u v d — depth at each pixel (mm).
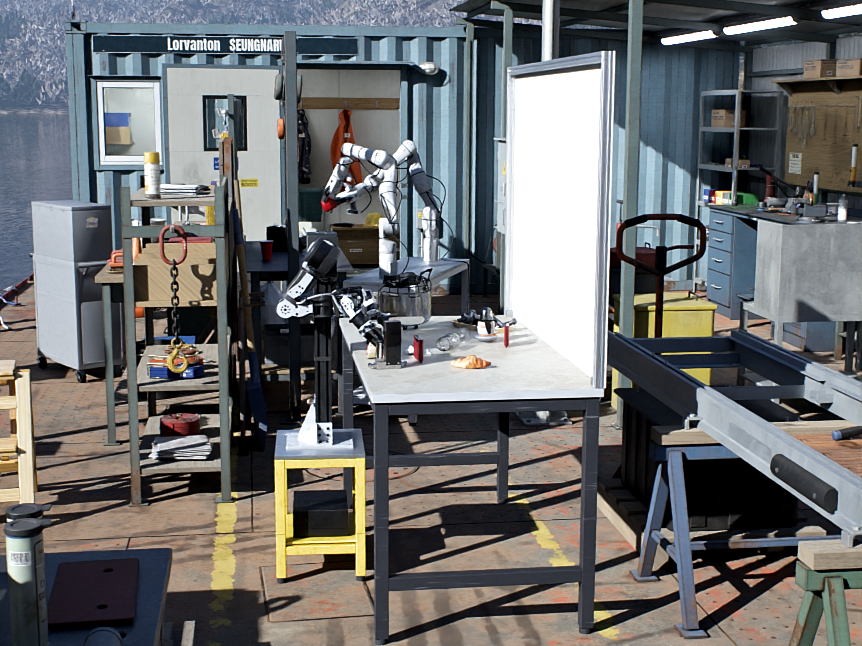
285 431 4745
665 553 4640
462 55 11333
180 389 5333
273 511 5317
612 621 4180
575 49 11435
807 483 3342
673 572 4630
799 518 4873
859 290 6844
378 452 3880
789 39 10656
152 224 7243
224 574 4591
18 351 8832
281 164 11119
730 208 10286
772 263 6858
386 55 11217
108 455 6173
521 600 4357
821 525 5163
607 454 6224
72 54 10841
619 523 5065
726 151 11785
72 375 8038
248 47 11033
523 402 3916
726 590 4456
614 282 7433
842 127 9638
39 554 1946
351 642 4006
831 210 9596
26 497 5074
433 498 5506
